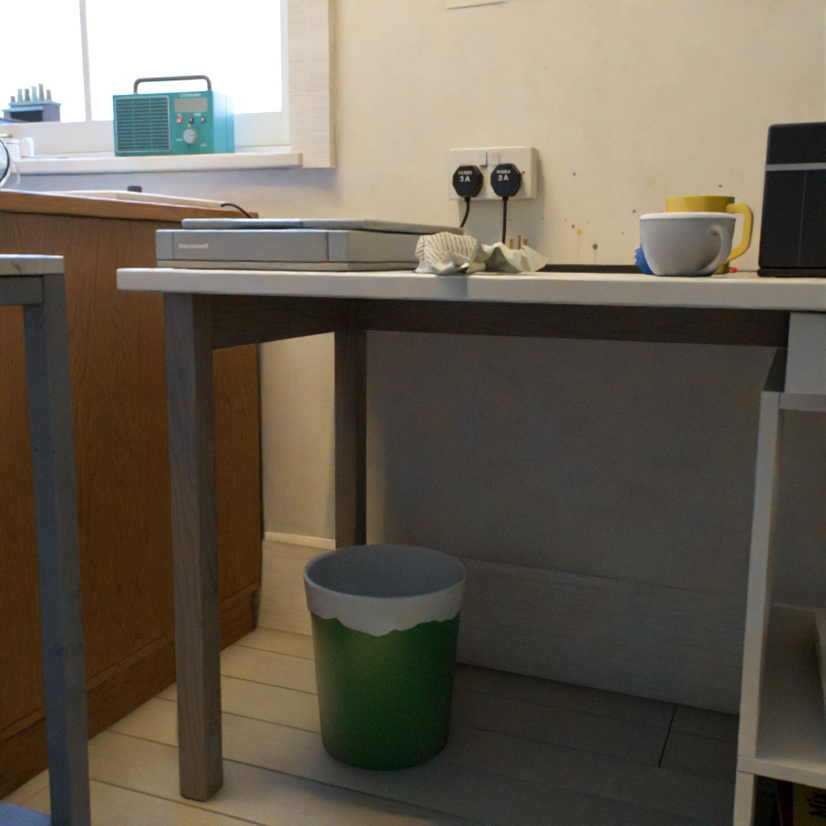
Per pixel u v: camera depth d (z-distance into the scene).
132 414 1.487
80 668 0.877
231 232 1.169
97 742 1.463
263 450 1.874
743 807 1.036
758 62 1.432
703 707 1.590
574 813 1.288
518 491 1.681
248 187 1.798
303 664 1.742
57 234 1.313
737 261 1.485
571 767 1.403
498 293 0.992
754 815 1.267
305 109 1.706
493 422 1.680
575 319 1.495
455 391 1.698
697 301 0.917
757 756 1.029
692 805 1.312
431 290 1.020
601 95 1.526
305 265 1.136
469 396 1.690
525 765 1.406
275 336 1.409
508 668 1.716
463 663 1.750
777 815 1.252
